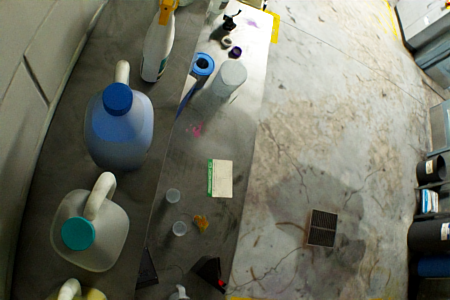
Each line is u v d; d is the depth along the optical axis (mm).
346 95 2731
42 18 345
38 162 506
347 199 2420
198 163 1136
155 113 608
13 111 354
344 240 2310
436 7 2738
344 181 2455
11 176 397
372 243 2407
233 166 1177
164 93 625
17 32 288
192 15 702
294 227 2189
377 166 2646
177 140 1132
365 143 2659
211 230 1086
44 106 481
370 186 2551
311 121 2491
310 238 2216
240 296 1926
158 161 586
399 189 2695
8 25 258
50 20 375
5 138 347
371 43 3165
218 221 1103
